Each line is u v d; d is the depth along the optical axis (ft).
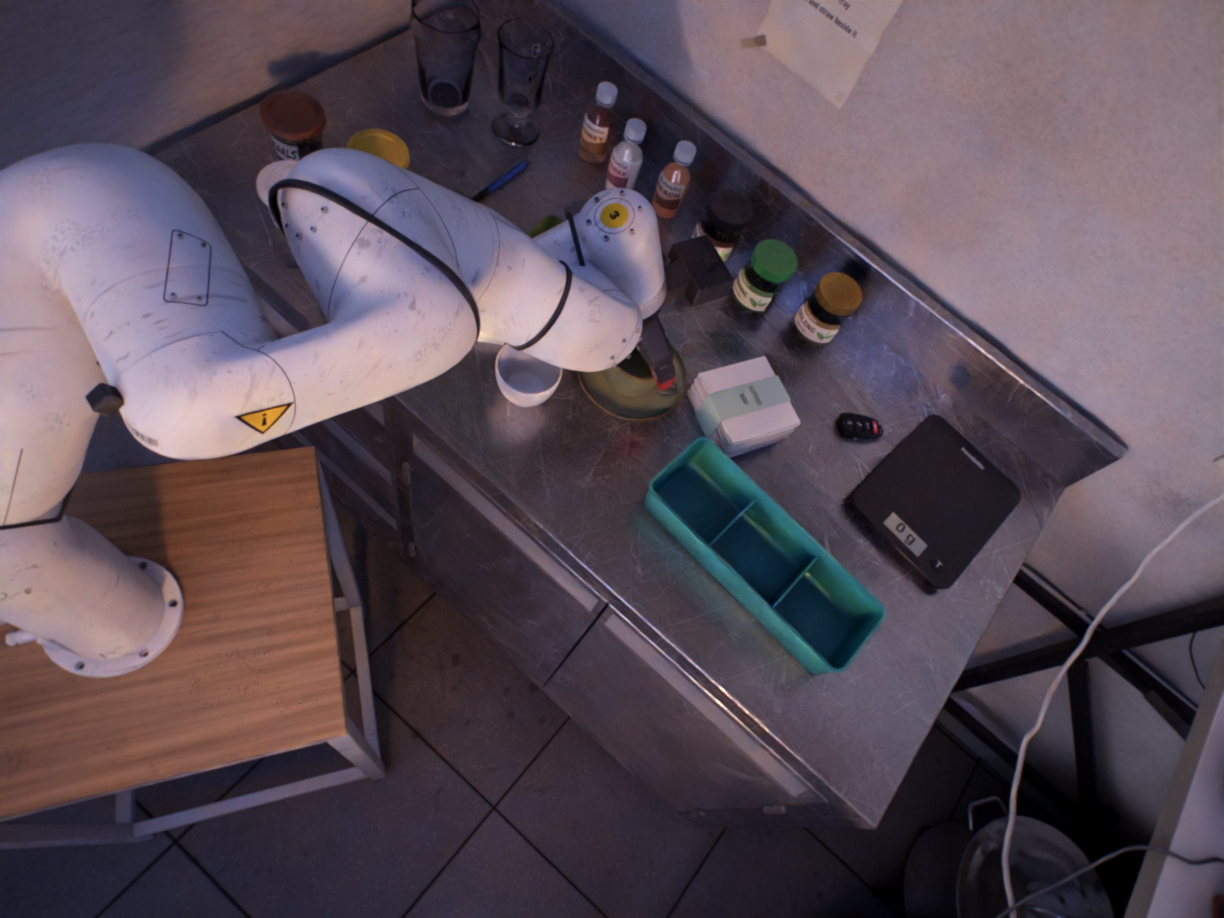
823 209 3.627
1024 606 4.543
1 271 1.273
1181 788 2.776
